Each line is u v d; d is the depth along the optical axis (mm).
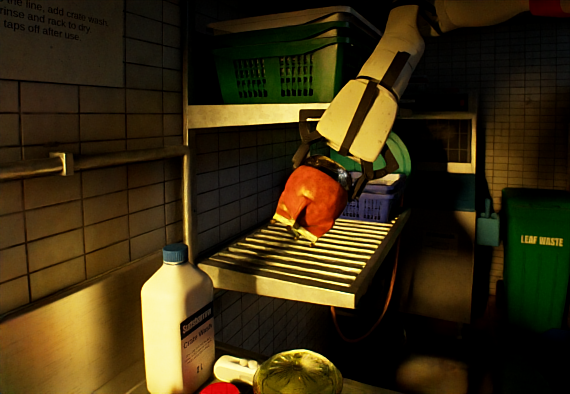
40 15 562
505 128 2648
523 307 2162
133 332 714
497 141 2673
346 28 754
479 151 2726
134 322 717
